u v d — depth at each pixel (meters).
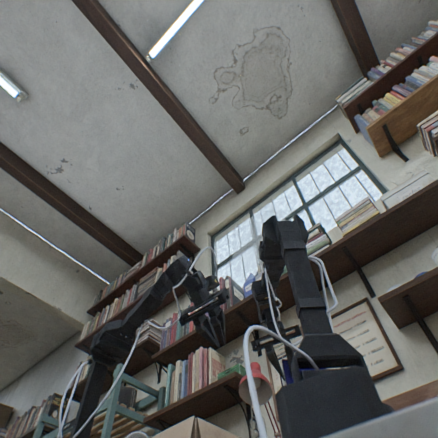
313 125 2.713
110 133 2.693
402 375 1.187
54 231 3.273
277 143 2.817
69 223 3.223
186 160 2.873
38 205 3.080
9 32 2.232
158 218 3.238
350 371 0.233
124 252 3.283
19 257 2.991
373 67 2.335
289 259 0.551
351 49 2.399
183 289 2.527
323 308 0.478
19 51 2.303
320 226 1.678
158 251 2.905
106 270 3.634
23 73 2.390
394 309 1.205
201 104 2.587
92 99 2.524
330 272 1.583
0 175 2.874
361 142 2.141
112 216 3.197
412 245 1.460
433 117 1.559
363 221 1.491
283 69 2.460
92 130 2.671
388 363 1.234
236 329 1.826
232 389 1.503
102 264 3.577
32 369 4.006
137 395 2.219
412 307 1.164
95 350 0.819
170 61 2.389
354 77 2.519
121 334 0.805
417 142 1.800
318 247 1.596
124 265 3.601
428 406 0.150
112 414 1.646
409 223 1.420
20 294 2.900
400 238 1.470
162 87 2.353
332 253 1.506
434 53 1.937
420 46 1.919
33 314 3.471
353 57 2.433
